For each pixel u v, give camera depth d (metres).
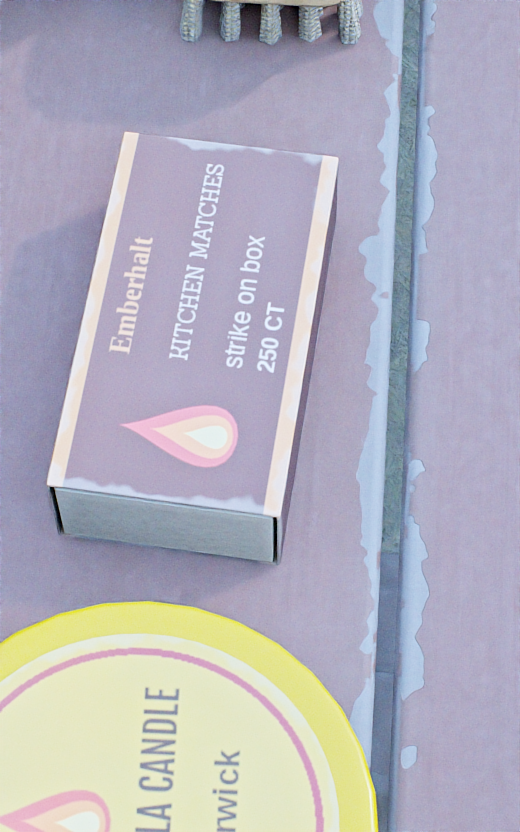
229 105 0.672
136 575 0.599
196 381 0.588
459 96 0.671
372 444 0.617
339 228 0.650
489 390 0.623
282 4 0.653
